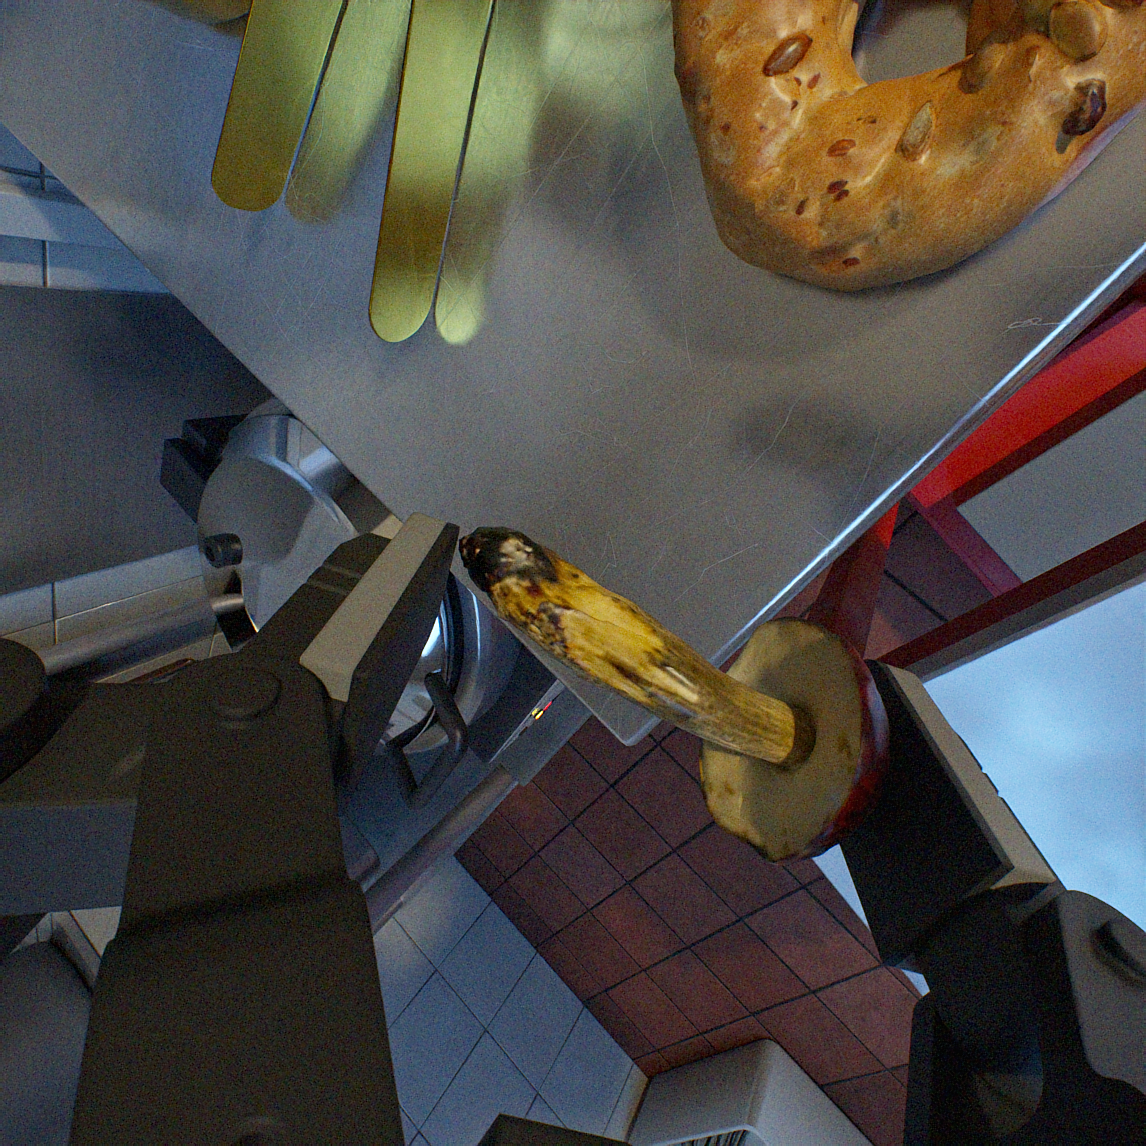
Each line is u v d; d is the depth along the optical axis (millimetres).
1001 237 115
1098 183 106
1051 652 159
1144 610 146
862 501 142
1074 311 113
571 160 153
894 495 139
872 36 115
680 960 1470
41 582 760
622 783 1392
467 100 160
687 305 149
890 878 74
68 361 600
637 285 154
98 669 966
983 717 173
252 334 241
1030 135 89
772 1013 1366
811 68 104
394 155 151
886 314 128
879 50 116
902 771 78
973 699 173
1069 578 172
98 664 957
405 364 203
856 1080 1298
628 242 152
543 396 179
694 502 164
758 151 108
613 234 153
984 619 187
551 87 150
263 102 180
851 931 1188
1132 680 152
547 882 1652
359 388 219
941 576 910
